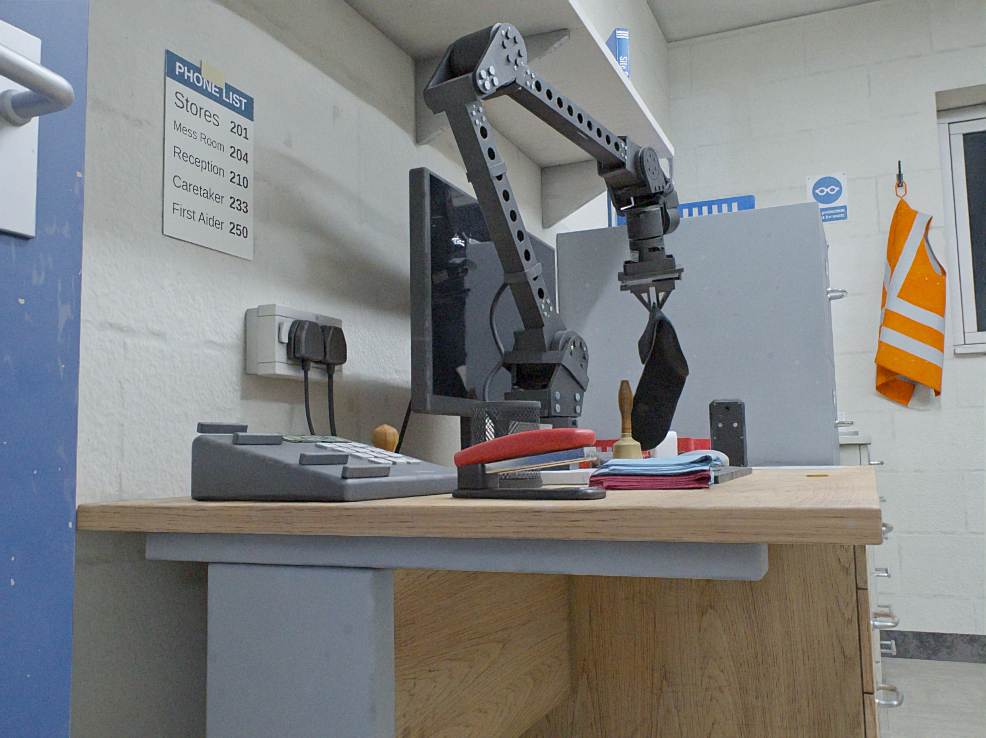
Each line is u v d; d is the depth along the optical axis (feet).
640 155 4.548
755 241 6.601
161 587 3.039
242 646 2.597
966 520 10.352
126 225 2.987
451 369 3.889
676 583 5.152
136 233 3.027
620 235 7.018
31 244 2.081
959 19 10.831
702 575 2.082
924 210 10.806
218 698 2.615
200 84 3.356
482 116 3.480
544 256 5.130
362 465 2.531
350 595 2.468
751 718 4.928
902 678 9.583
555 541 2.230
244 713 2.574
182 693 3.101
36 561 2.045
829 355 6.762
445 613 3.847
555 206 6.893
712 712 5.013
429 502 2.375
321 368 3.740
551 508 2.122
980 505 10.308
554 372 3.657
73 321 2.179
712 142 11.904
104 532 2.828
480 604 4.190
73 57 2.226
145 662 2.954
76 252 2.200
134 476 2.956
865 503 1.944
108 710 2.802
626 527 2.046
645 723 5.155
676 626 5.131
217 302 3.387
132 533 2.934
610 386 6.947
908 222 10.649
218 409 3.358
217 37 3.477
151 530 2.602
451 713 3.845
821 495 2.314
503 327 4.481
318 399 3.973
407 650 3.521
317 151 4.081
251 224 3.591
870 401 10.866
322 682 2.480
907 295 10.471
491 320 3.909
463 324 4.034
